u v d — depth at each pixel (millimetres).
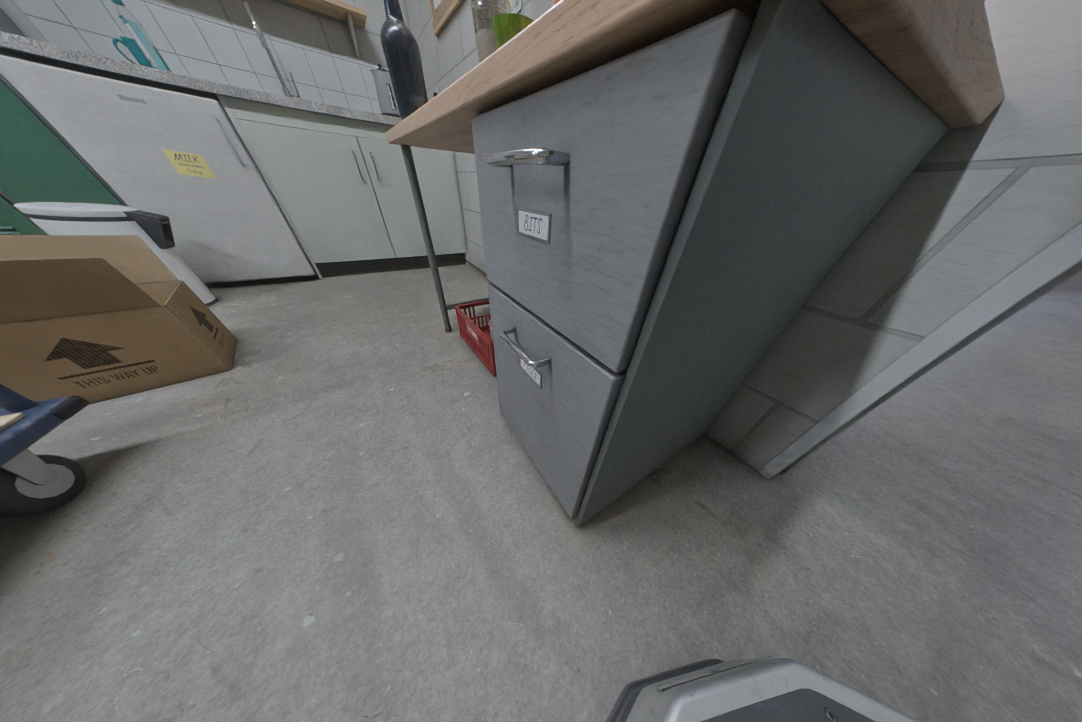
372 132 1551
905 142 302
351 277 1869
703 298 251
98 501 590
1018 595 543
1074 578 576
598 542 559
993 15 336
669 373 321
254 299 1475
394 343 1171
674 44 144
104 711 380
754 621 475
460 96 335
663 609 478
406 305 1520
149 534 542
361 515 580
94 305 725
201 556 514
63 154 1208
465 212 1977
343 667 408
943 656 463
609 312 248
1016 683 448
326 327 1259
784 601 501
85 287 699
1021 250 358
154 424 757
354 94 1779
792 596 508
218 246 1456
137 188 1245
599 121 194
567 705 389
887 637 474
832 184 262
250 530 550
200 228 1392
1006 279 369
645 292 212
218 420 777
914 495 698
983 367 1257
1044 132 331
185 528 551
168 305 810
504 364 581
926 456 806
